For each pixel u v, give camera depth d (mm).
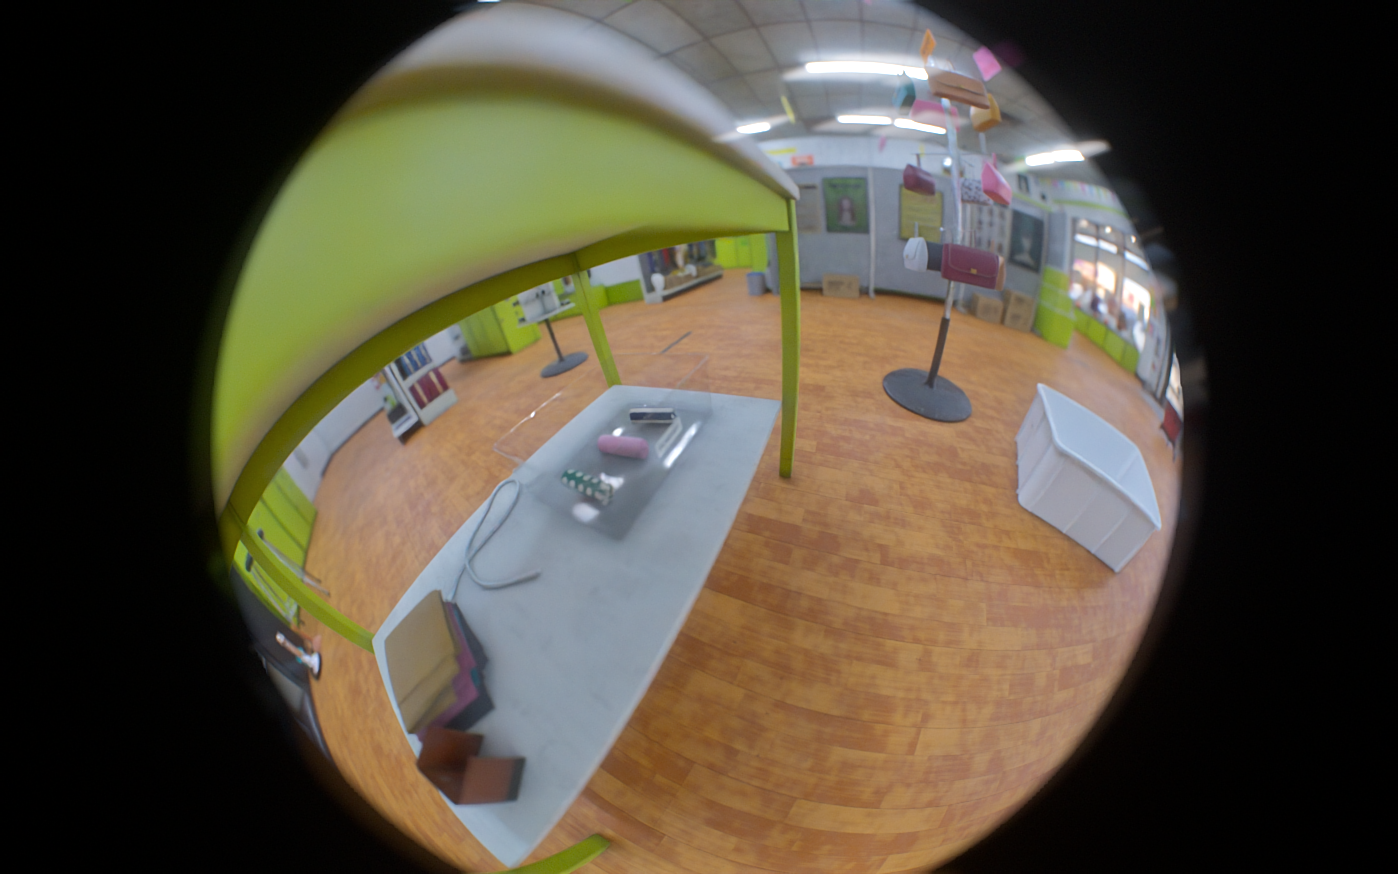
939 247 766
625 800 248
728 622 558
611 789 267
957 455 768
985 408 918
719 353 1780
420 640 233
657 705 425
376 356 302
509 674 269
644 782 285
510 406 1800
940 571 506
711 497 496
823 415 1090
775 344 1772
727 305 2931
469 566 420
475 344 3717
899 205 1921
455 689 198
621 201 100
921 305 2396
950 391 1008
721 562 685
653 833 184
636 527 469
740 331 2092
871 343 1616
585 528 482
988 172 294
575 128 63
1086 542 281
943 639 381
